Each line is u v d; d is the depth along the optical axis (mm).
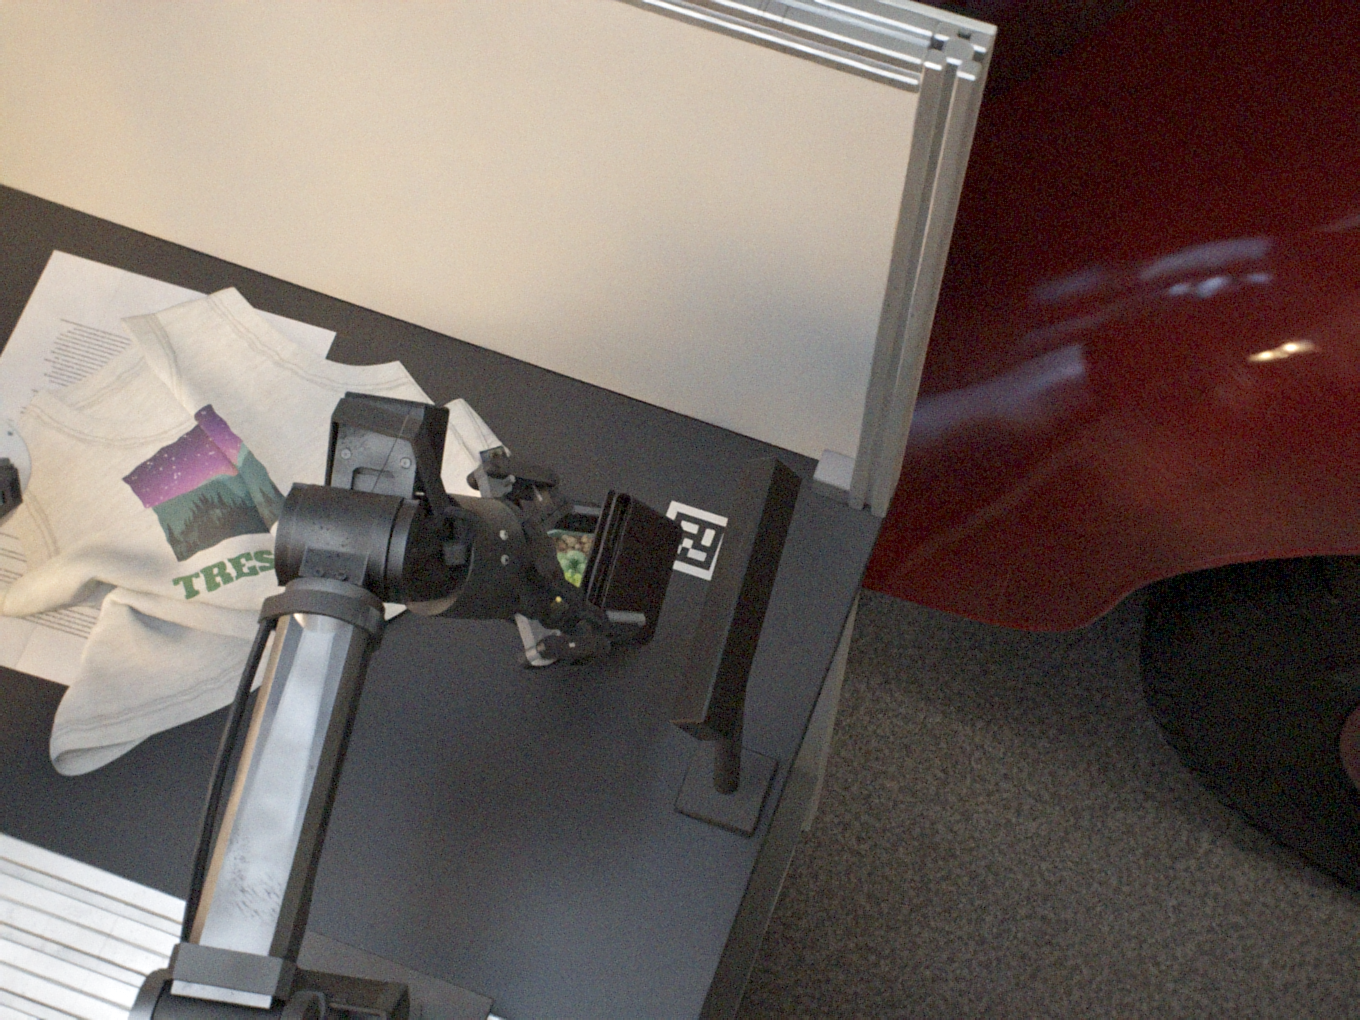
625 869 1607
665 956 1582
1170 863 2484
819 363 1597
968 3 1978
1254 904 2466
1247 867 2483
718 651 1258
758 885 2240
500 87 1427
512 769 1637
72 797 1630
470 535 1300
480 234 1611
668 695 1660
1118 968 2438
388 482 1268
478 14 1364
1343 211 1608
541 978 1576
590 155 1460
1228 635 1984
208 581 1660
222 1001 1096
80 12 1542
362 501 1210
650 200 1482
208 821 1179
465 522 1300
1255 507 1700
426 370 1769
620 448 1742
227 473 1718
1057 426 1793
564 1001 1570
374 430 1247
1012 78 2098
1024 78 2101
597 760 1640
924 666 2576
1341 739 2113
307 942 1540
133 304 1793
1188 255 1686
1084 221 1800
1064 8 2006
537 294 1662
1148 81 1845
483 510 1333
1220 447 1682
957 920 2458
